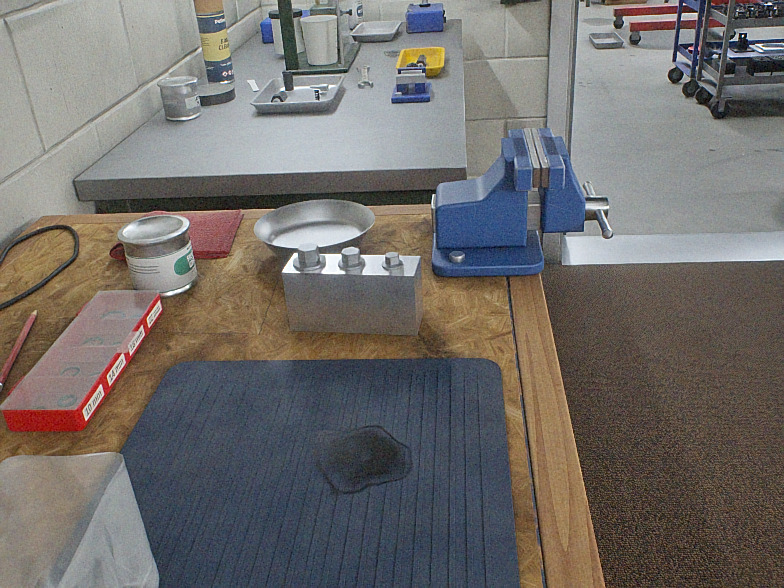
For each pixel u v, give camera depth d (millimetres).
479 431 625
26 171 1134
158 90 1636
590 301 2593
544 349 732
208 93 1644
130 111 1496
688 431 1975
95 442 649
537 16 2446
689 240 2952
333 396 679
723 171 3584
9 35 1101
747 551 1624
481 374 695
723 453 1895
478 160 2694
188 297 870
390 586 494
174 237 845
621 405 2087
